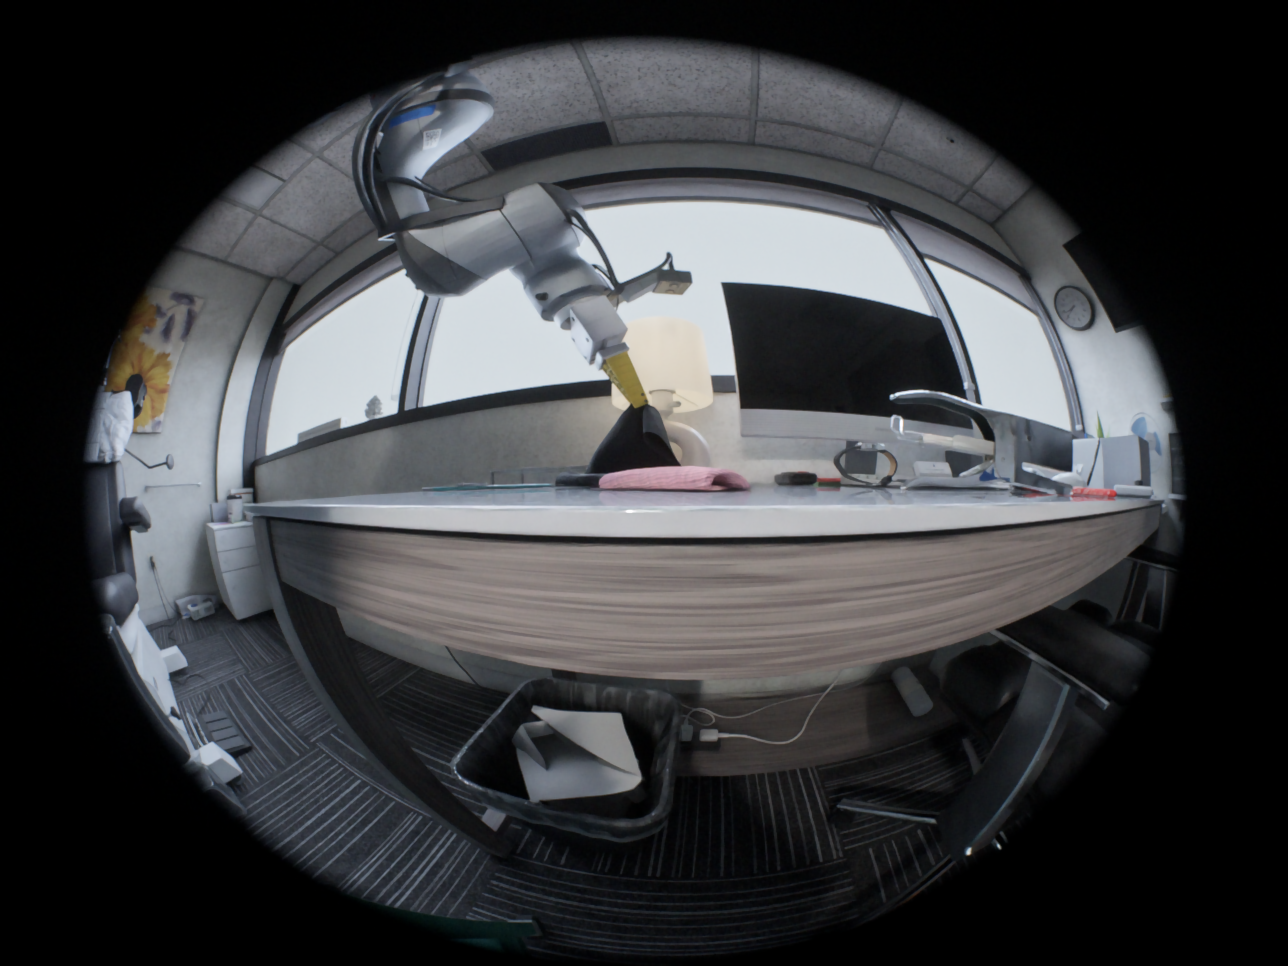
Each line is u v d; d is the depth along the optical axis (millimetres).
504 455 711
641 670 80
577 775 243
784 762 378
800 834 202
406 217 118
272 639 646
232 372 672
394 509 78
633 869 168
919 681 504
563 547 80
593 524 69
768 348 455
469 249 168
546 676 755
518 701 369
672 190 602
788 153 420
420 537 87
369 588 95
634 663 80
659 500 88
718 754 439
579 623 81
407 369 757
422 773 165
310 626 131
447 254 164
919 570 65
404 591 91
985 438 137
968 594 62
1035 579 54
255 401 930
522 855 180
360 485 807
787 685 657
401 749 160
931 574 65
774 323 449
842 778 333
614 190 630
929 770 230
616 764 257
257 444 1015
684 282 289
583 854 206
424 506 77
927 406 409
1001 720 79
